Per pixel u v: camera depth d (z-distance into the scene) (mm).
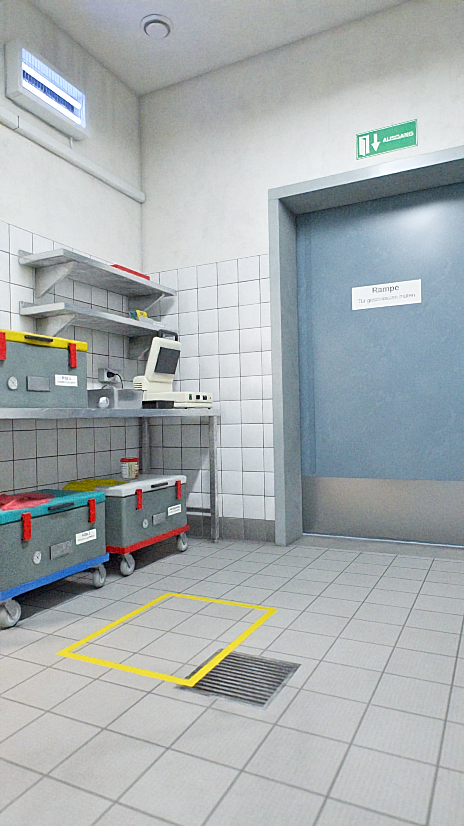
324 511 3513
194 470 3594
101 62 3419
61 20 3053
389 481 3326
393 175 3028
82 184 3244
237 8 2992
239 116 3434
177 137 3644
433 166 2928
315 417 3539
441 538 3192
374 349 3366
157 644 1908
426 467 3230
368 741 1315
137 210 3737
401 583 2532
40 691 1594
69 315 2780
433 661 1731
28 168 2871
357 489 3416
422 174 3024
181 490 3180
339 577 2647
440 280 3191
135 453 3655
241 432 3438
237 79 3439
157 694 1562
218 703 1505
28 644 1932
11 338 2089
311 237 3547
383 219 3338
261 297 3371
